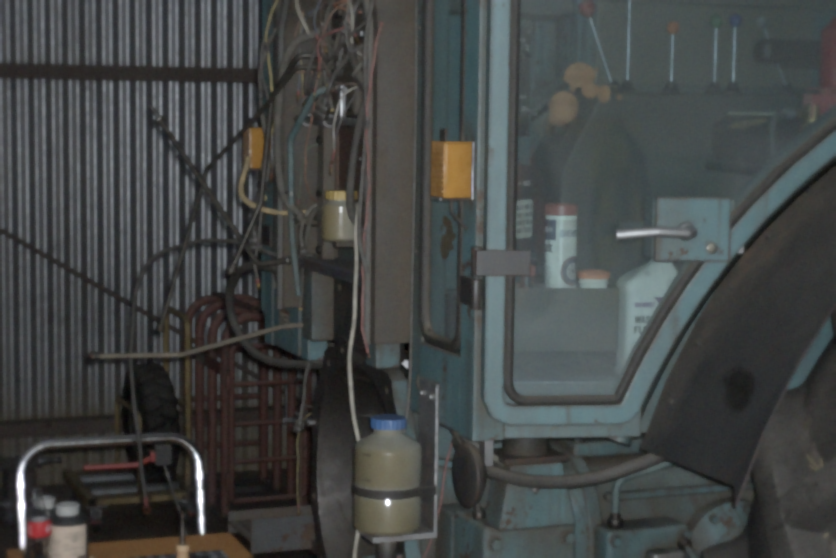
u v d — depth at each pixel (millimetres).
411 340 3014
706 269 2769
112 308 7905
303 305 3553
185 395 7186
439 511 3003
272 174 3548
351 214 3111
